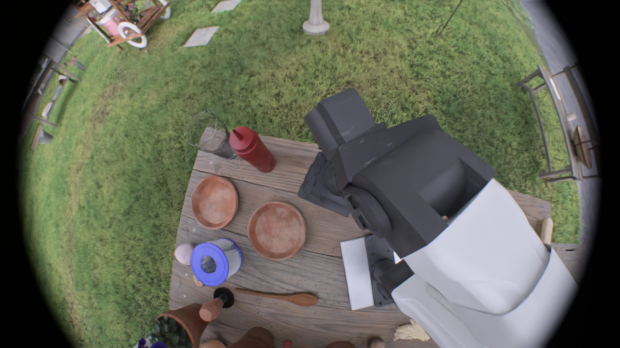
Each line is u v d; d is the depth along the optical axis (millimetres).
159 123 1330
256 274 393
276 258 380
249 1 1719
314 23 1418
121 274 1040
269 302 376
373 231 109
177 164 1219
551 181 1030
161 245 1106
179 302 373
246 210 429
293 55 1415
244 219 424
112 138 1361
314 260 398
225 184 439
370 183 91
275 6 1681
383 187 84
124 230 1121
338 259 397
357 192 106
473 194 80
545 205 385
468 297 53
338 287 381
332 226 415
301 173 446
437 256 61
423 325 164
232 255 363
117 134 1343
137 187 1201
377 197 92
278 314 369
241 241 412
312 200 272
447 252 58
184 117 1316
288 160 454
